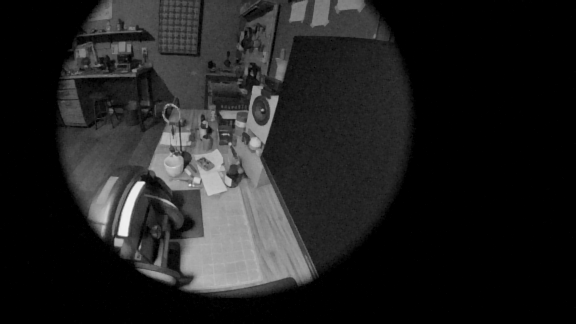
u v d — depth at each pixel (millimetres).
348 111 188
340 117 202
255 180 512
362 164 160
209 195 456
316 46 253
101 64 1744
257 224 396
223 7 1933
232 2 1918
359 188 158
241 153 589
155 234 180
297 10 707
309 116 270
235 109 1092
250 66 1167
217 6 1914
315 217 224
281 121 370
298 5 693
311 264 202
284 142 349
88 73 1530
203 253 306
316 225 217
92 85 1837
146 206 197
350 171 176
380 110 143
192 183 499
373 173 144
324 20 530
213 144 718
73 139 1546
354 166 171
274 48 1001
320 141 239
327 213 201
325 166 222
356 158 170
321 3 530
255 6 996
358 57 170
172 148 429
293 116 321
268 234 370
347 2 404
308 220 238
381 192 129
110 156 1456
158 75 2213
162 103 2427
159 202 244
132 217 150
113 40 1833
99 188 143
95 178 1162
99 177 1185
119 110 2320
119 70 1747
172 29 1902
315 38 255
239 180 541
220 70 2135
